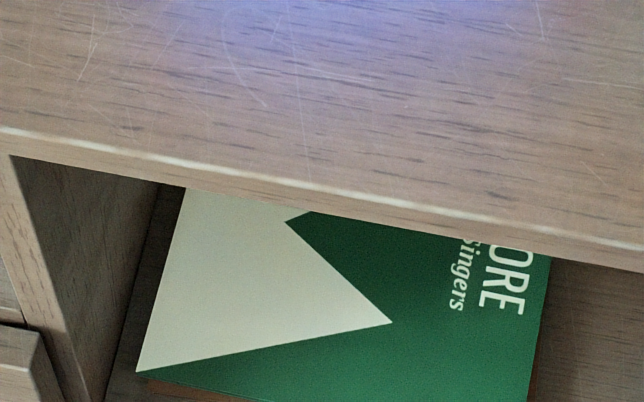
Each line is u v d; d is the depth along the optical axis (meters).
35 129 0.533
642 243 0.518
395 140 0.532
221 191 0.540
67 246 0.719
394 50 0.544
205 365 0.864
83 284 0.766
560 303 0.890
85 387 0.818
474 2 0.552
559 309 0.889
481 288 0.881
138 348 0.879
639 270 0.530
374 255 0.889
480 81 0.540
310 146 0.531
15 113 0.535
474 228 0.527
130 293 0.889
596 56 0.544
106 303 0.828
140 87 0.539
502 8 0.551
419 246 0.891
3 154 0.601
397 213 0.529
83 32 0.547
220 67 0.542
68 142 0.532
